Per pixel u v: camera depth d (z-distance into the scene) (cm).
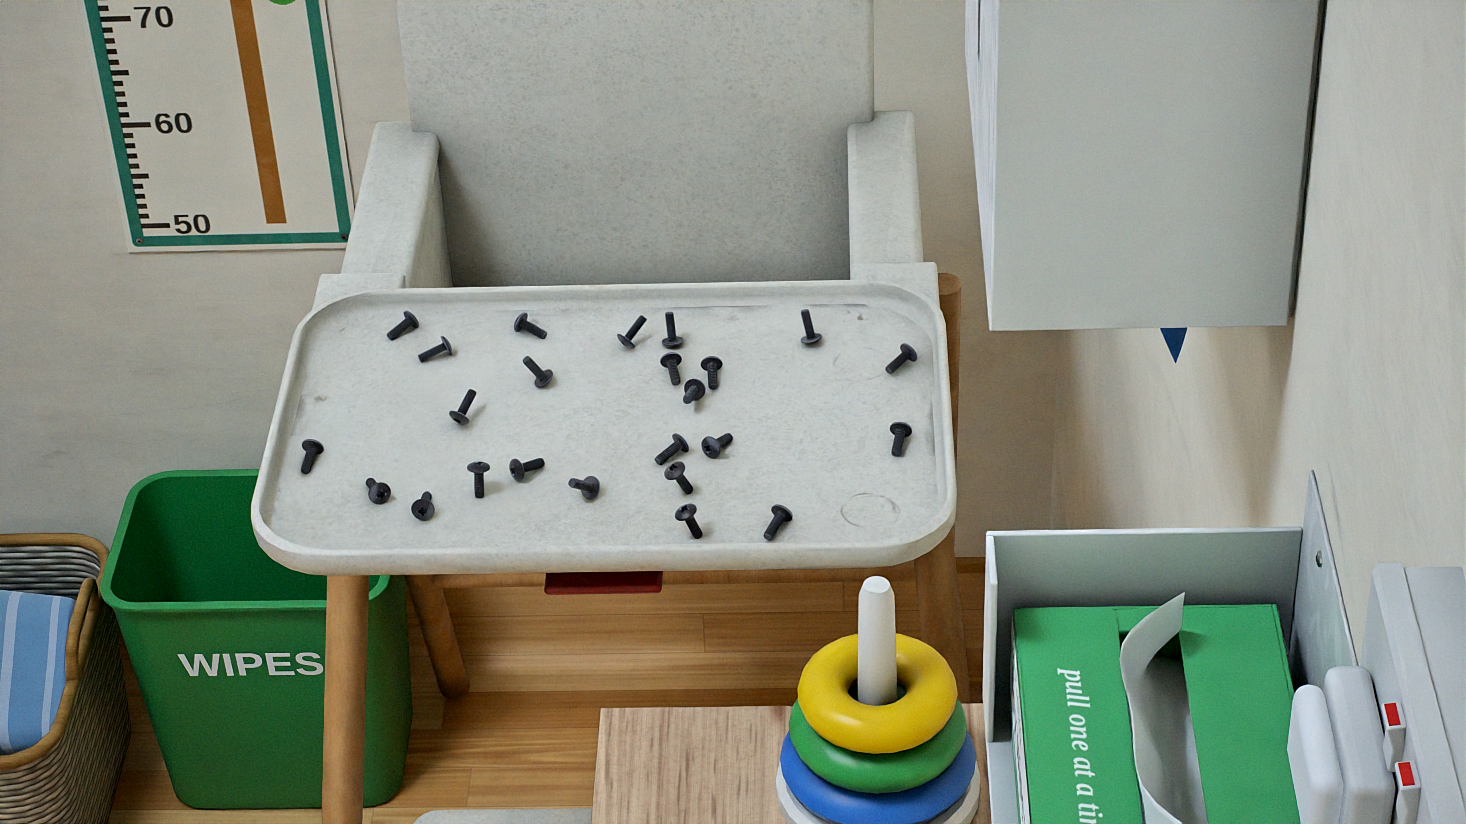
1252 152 109.9
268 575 254.9
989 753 115.4
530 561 163.1
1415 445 90.9
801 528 165.5
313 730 244.9
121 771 256.8
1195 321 114.9
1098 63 107.6
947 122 230.0
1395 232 93.6
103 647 247.2
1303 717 83.5
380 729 245.7
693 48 201.0
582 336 181.6
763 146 205.9
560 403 176.0
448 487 169.8
